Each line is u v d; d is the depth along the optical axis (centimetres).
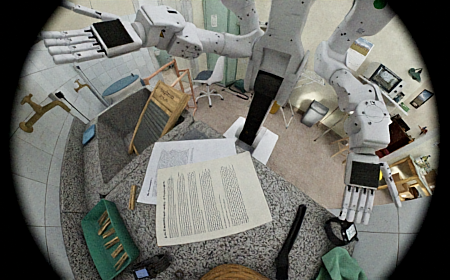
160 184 24.1
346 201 13.6
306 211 20.6
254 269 13.7
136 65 106.9
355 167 13.9
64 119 23.5
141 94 59.6
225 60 169.6
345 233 11.0
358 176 13.0
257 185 25.3
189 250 16.0
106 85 88.9
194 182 25.1
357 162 13.8
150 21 11.3
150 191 22.8
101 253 9.8
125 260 11.3
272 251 15.9
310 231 17.5
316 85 127.9
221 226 19.5
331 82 23.1
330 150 133.3
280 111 182.9
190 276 12.4
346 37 14.3
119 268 9.7
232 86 232.8
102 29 7.1
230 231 18.9
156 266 10.2
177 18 14.9
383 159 88.8
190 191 23.8
